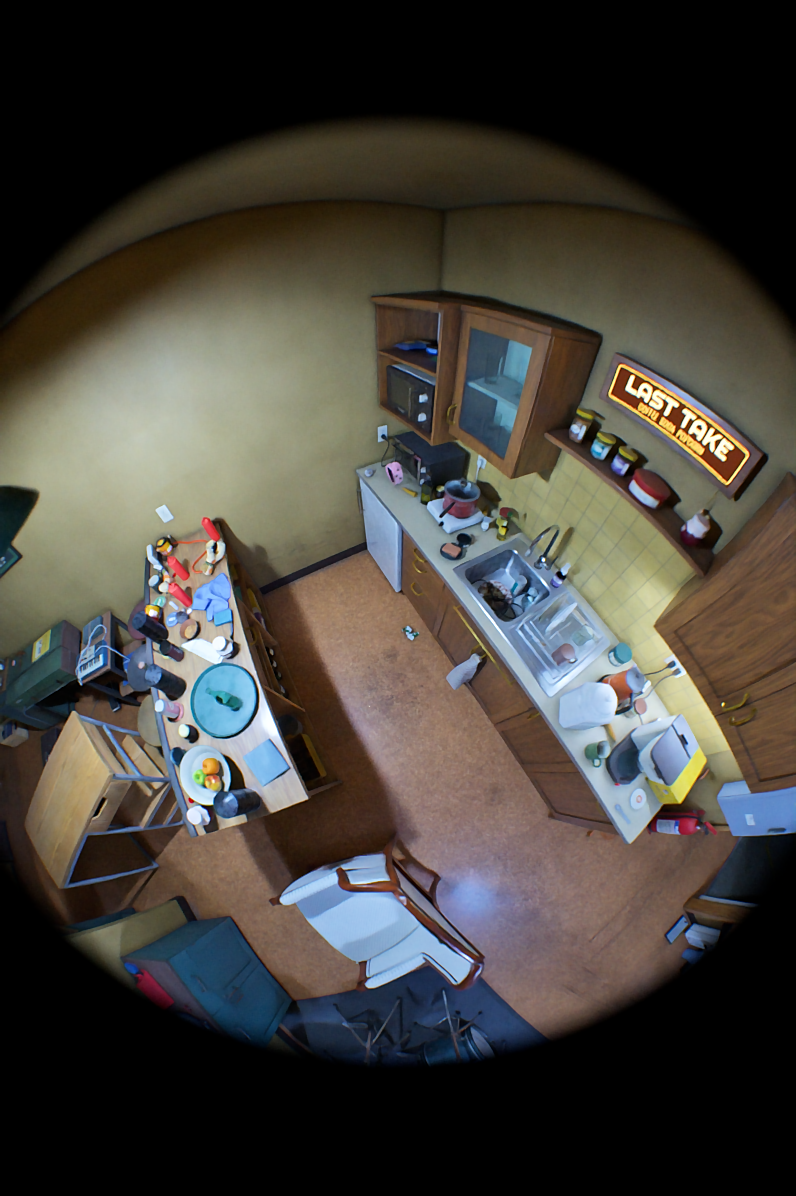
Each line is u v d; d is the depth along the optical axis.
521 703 1.350
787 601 0.315
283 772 0.979
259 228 0.551
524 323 0.665
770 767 0.336
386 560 2.306
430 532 1.656
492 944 0.991
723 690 0.545
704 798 0.813
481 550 1.587
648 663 1.124
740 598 0.456
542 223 0.475
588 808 1.061
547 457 1.148
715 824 0.704
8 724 1.296
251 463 1.554
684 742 0.705
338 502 2.157
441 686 2.073
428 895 1.059
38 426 0.607
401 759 1.798
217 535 1.608
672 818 0.941
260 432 1.434
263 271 0.745
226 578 1.462
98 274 0.325
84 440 0.844
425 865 1.391
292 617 2.375
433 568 1.563
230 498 1.651
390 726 1.922
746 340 0.239
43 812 0.569
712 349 0.362
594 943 0.821
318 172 0.280
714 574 0.529
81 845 0.581
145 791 1.167
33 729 1.515
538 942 0.943
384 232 0.762
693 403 0.501
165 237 0.377
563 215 0.388
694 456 0.587
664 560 0.901
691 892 0.806
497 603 1.598
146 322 0.653
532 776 1.539
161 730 1.012
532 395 0.832
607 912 0.974
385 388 1.564
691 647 0.649
